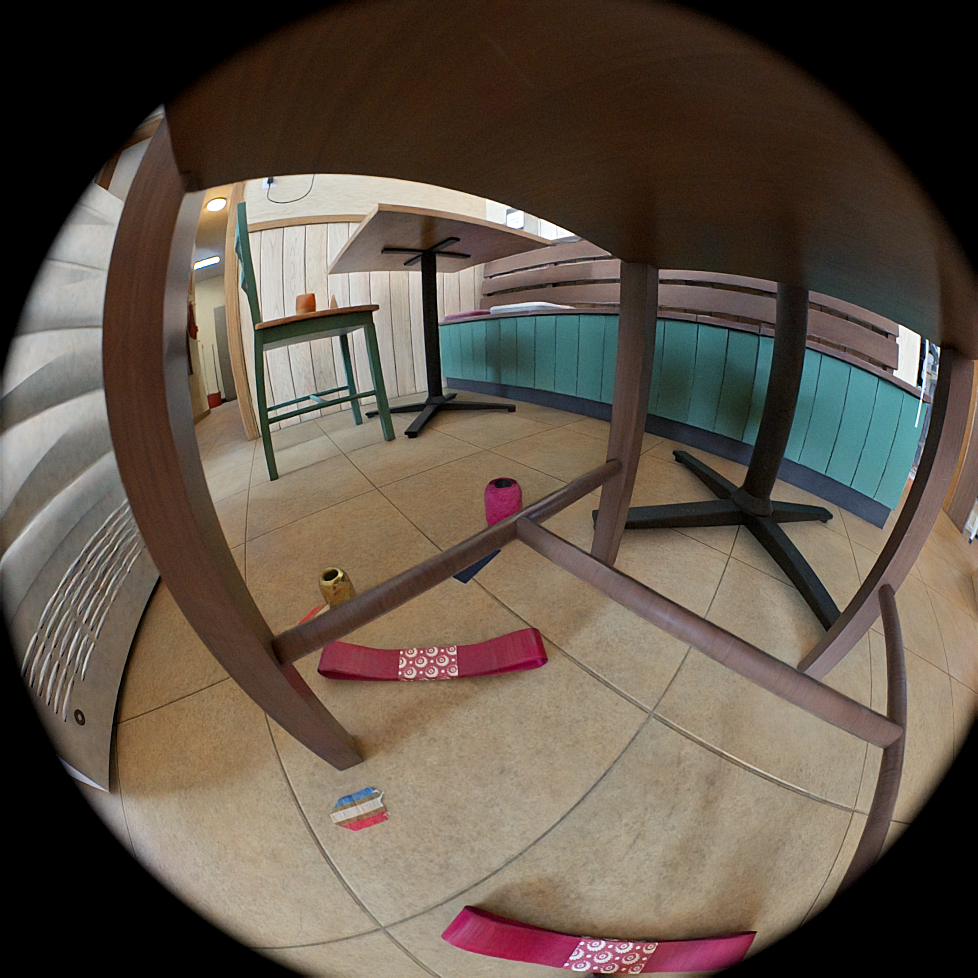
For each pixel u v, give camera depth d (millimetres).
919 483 76
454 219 641
